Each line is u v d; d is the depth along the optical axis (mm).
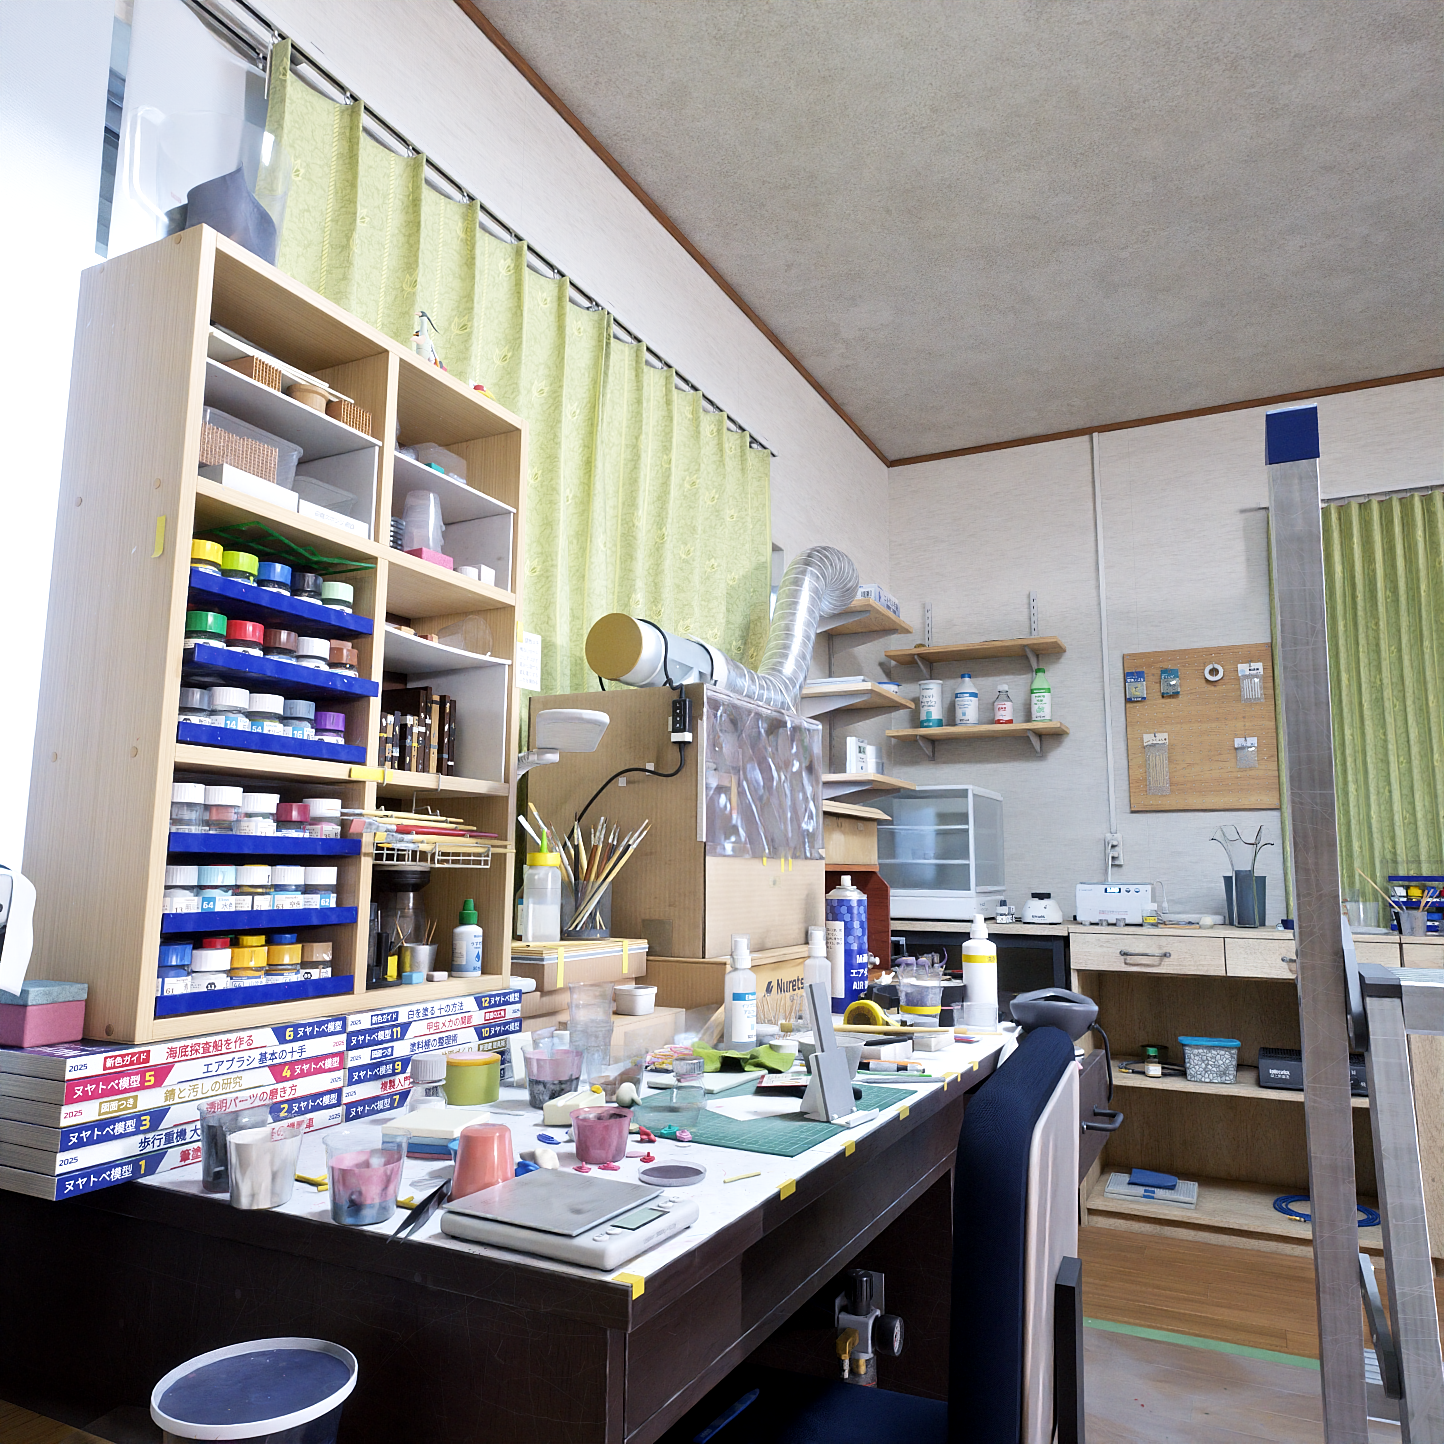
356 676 1013
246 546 1018
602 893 1434
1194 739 3326
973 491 3773
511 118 1961
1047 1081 817
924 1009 1505
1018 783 3569
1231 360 3133
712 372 2655
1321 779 677
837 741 3292
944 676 3731
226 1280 726
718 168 2295
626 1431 604
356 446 1067
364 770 1014
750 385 2859
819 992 1007
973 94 2071
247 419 1004
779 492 2995
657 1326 639
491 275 1779
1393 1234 591
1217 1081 2815
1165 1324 2237
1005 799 3582
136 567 869
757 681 1964
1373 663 3132
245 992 884
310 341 1062
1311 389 3316
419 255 1556
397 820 1016
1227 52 1959
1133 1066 3051
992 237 2536
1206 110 2109
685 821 1481
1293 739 679
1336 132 2168
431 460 1330
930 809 3692
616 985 1403
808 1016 1503
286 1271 703
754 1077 1150
